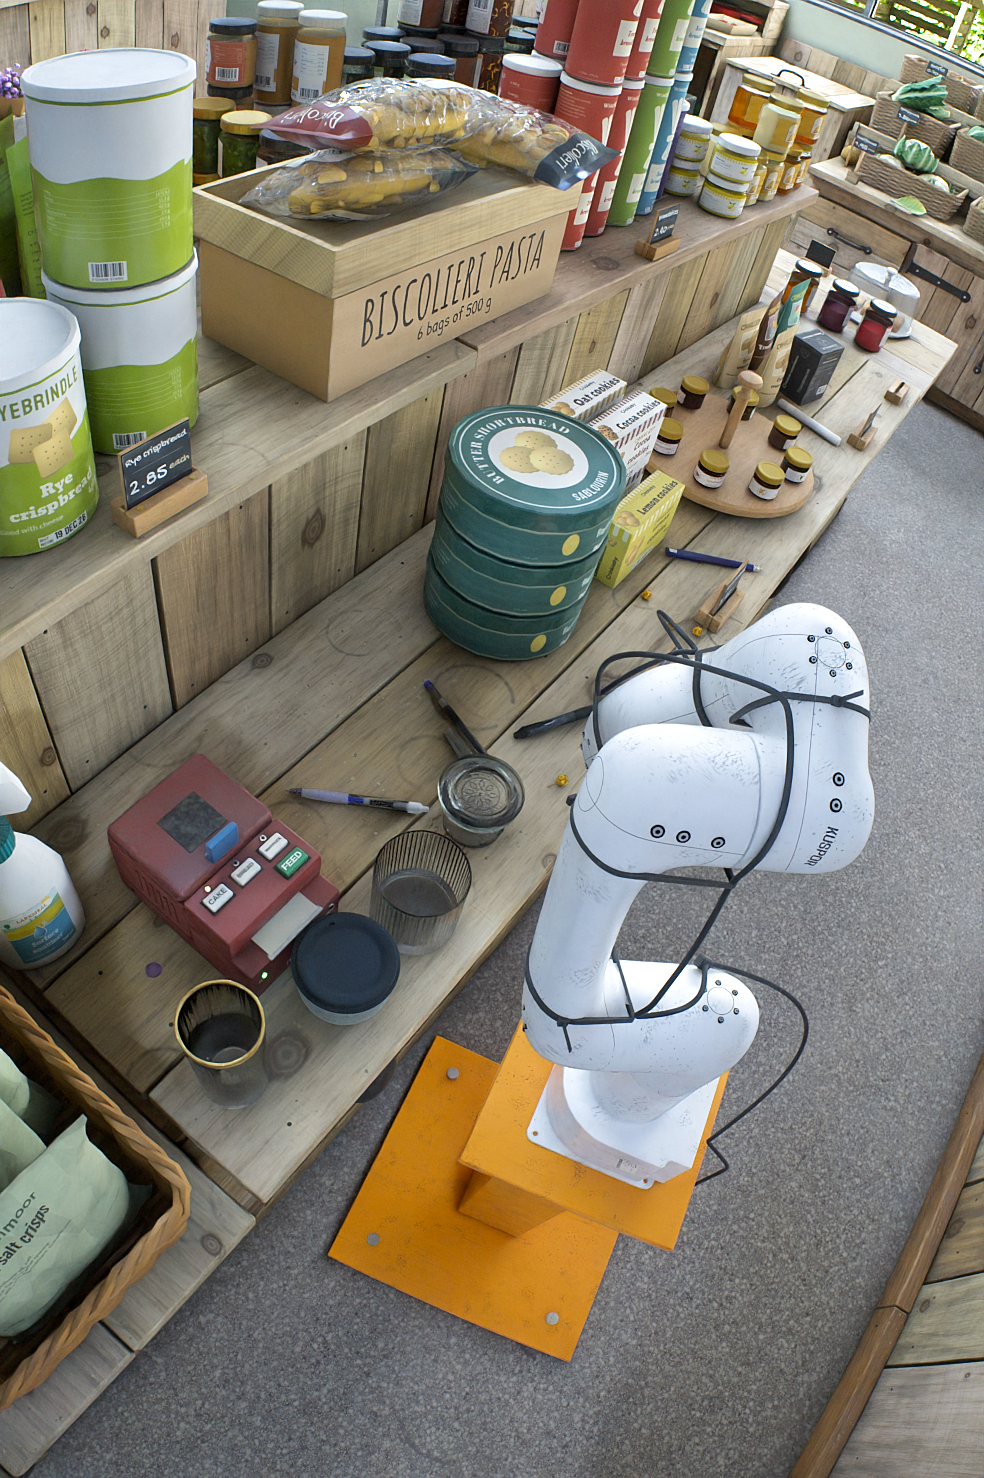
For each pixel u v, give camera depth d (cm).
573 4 97.2
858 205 281.4
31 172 56.8
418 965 82.0
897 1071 151.3
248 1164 68.5
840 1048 152.5
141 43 251.2
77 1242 51.8
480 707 101.2
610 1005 59.4
